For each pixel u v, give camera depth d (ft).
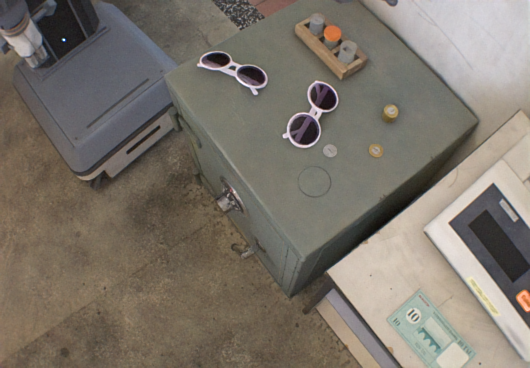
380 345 2.001
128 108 4.366
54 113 4.336
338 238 2.734
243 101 2.859
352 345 3.904
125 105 4.358
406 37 3.048
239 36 3.053
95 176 4.514
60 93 4.425
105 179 4.761
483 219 1.840
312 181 2.662
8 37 2.131
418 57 3.071
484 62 2.515
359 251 2.112
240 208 3.230
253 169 2.690
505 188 1.798
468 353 1.886
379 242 2.127
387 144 2.750
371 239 2.133
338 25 3.093
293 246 2.536
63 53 4.491
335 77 2.927
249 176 2.674
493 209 1.820
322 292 2.861
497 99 2.600
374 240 2.131
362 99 2.867
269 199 2.623
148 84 4.442
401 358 1.921
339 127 2.792
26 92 4.566
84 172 4.368
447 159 3.359
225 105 2.849
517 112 2.399
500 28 2.230
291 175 2.676
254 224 3.342
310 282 4.369
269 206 2.607
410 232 2.143
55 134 4.362
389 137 2.768
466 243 1.876
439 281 2.052
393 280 2.059
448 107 2.852
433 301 2.017
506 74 2.404
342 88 2.896
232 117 2.817
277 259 3.409
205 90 2.891
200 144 3.266
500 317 1.842
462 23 2.479
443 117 2.824
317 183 2.658
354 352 3.880
